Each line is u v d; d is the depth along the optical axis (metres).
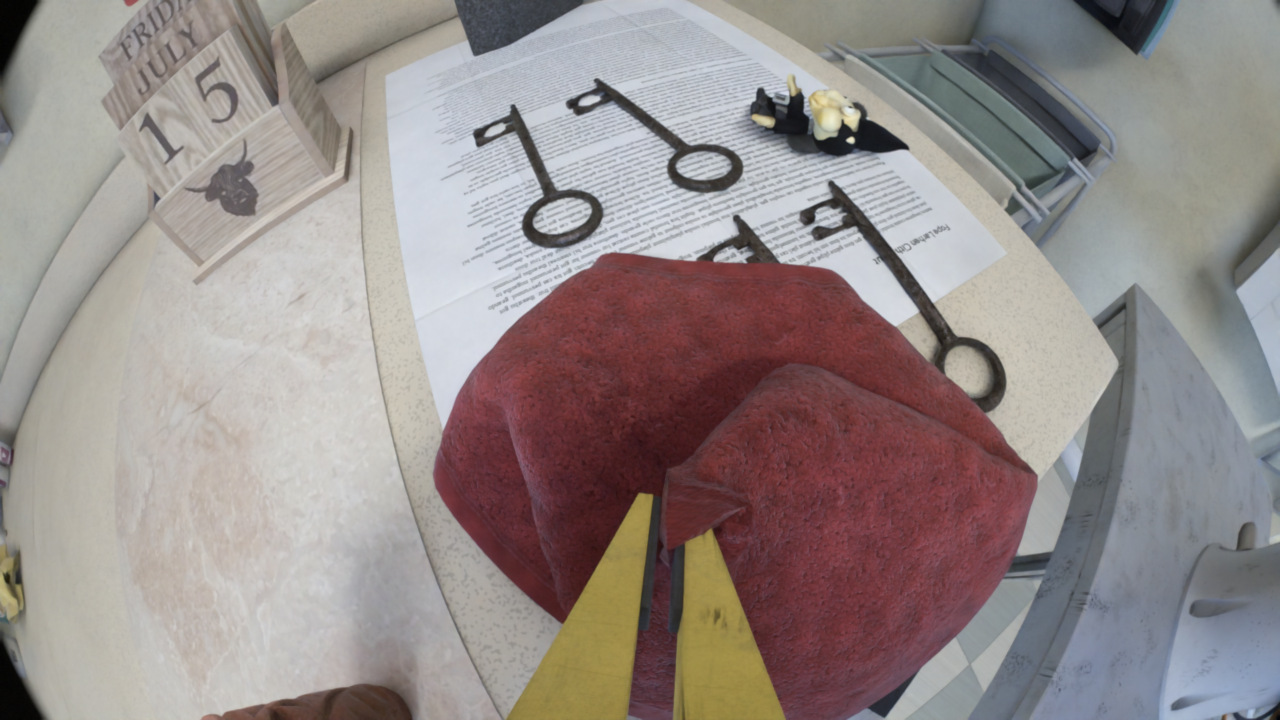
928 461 0.116
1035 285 0.189
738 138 0.233
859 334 0.160
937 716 0.718
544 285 0.190
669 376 0.157
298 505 0.144
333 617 0.124
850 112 0.195
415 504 0.148
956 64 0.584
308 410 0.164
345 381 0.170
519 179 0.222
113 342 0.192
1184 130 0.333
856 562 0.111
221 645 0.107
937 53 0.605
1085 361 0.167
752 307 0.173
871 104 0.257
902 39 0.690
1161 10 0.170
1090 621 0.126
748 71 0.272
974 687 0.738
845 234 0.200
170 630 0.102
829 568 0.111
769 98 0.212
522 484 0.146
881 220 0.205
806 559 0.112
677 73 0.270
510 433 0.139
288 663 0.111
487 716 0.112
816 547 0.112
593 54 0.288
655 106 0.250
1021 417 0.156
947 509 0.112
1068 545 0.179
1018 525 0.112
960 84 0.603
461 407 0.144
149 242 0.249
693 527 0.087
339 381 0.170
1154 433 0.166
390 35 0.339
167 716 0.071
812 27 0.603
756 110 0.206
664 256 0.195
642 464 0.141
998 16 0.628
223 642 0.109
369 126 0.266
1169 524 0.137
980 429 0.139
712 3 0.341
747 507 0.097
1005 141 0.586
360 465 0.153
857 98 0.260
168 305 0.201
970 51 0.678
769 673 0.104
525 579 0.134
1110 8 0.233
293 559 0.133
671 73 0.270
